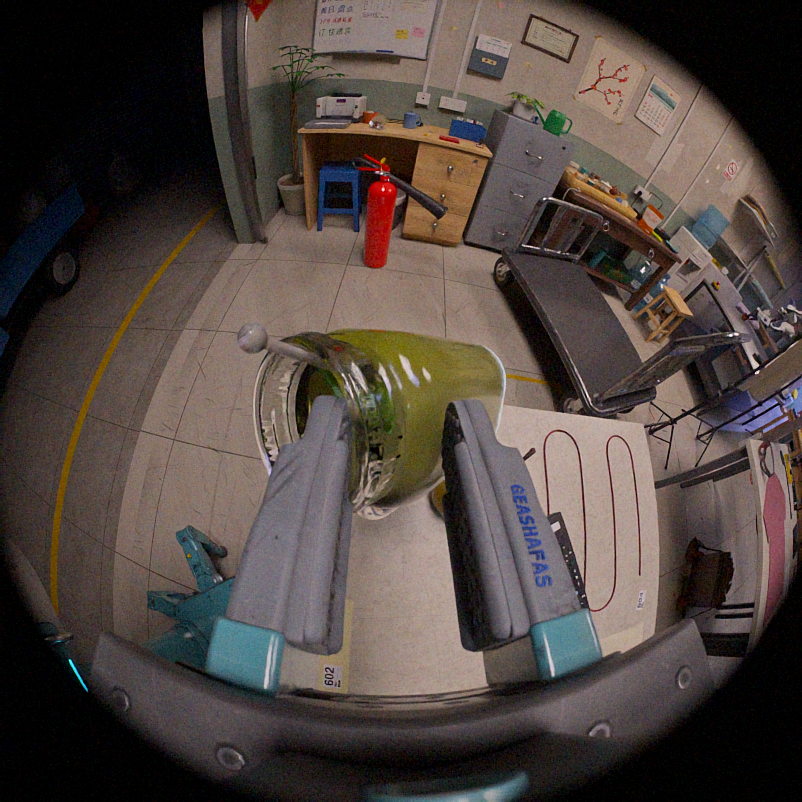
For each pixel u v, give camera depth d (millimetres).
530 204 1451
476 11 503
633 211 1275
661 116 713
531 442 379
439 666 231
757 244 1040
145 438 946
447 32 688
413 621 256
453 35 704
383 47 811
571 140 1224
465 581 60
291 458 62
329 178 1381
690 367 1848
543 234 1888
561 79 824
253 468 1000
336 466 63
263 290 1407
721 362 1505
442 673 226
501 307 1602
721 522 1143
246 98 784
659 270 1505
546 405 1334
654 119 769
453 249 1809
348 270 1555
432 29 672
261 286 1419
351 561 281
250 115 935
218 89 618
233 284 1404
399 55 846
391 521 308
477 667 232
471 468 64
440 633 252
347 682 207
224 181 1141
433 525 312
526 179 1299
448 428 91
